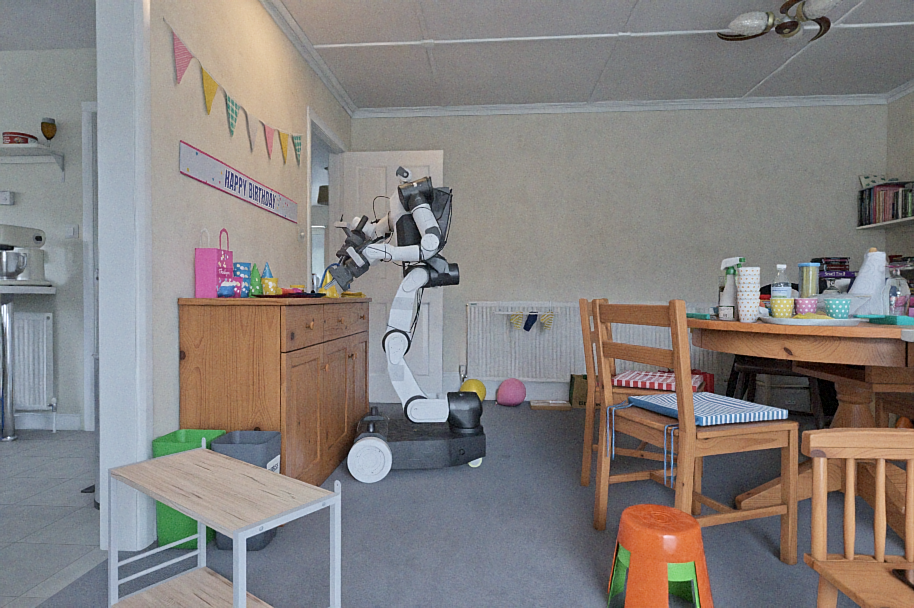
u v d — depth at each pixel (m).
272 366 1.937
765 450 2.932
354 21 2.975
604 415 1.923
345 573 1.619
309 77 3.408
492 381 4.339
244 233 2.520
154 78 1.848
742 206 4.180
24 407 3.282
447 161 4.360
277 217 2.906
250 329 1.942
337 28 3.053
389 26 3.029
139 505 1.763
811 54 3.375
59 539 1.846
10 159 3.338
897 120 3.985
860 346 1.585
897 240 3.978
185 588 1.505
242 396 1.948
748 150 4.170
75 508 2.114
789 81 3.795
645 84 3.847
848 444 1.093
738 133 4.174
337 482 1.252
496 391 4.338
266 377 1.940
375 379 4.175
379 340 4.172
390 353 2.585
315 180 7.051
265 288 2.312
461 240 4.361
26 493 2.274
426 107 4.293
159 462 1.485
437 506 2.136
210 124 2.214
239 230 2.470
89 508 2.114
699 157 4.200
